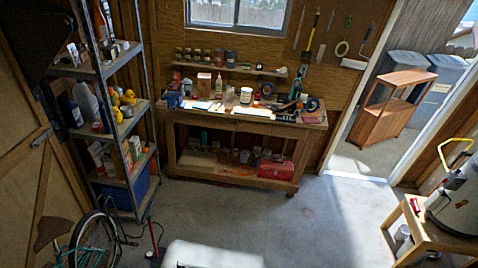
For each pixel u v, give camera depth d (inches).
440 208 83.52
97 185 96.99
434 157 119.52
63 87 75.19
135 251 98.62
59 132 76.35
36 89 65.97
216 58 98.53
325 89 103.43
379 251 103.96
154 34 97.58
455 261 100.59
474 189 74.45
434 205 84.85
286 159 126.63
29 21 52.34
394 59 146.09
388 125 146.34
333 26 87.77
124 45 74.02
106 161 88.17
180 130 125.61
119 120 81.08
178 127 124.59
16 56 58.07
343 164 141.26
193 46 100.34
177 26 96.37
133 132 131.47
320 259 100.15
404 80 127.77
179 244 101.69
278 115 94.03
